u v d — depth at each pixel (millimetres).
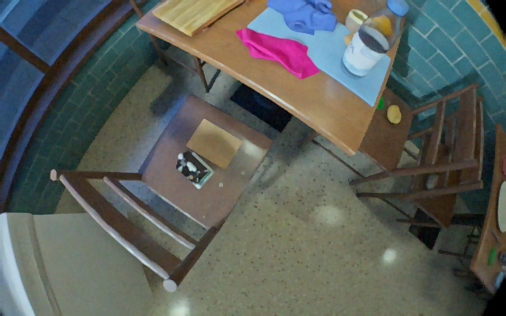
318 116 471
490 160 657
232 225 1140
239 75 495
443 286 977
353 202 1156
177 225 1140
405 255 1069
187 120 777
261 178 1191
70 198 1164
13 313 230
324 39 514
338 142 463
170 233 487
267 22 525
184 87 1309
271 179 1189
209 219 706
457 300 916
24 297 254
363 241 1105
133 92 1311
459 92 480
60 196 1148
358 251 1093
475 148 384
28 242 356
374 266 1067
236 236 1128
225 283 1071
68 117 930
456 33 437
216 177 734
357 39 370
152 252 350
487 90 463
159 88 1311
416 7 507
